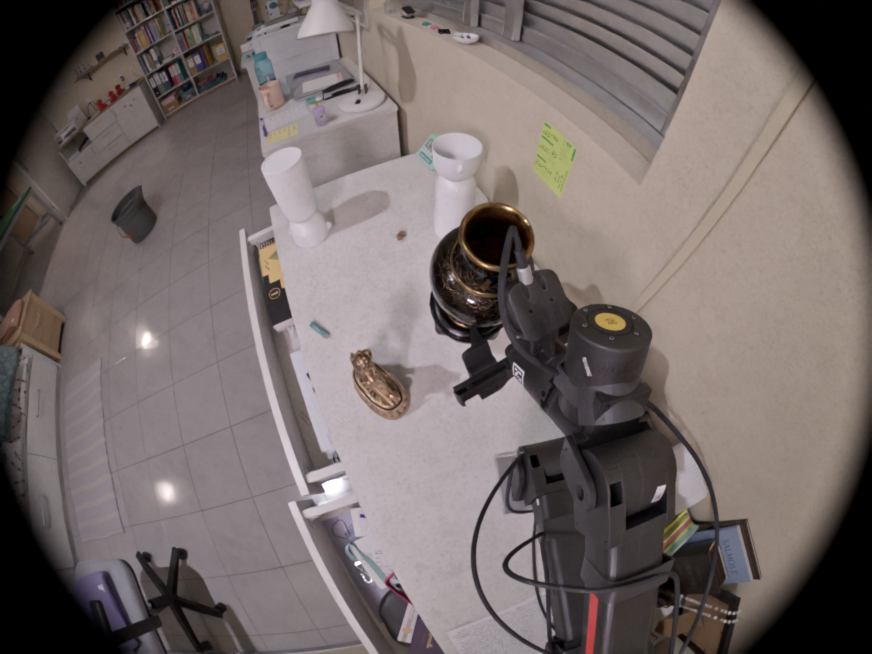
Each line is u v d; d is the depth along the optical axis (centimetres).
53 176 171.3
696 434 34.7
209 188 186.0
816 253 12.8
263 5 222.9
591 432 21.3
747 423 25.0
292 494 111.6
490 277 30.9
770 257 18.1
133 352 135.1
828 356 13.2
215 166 197.2
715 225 23.7
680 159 24.3
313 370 53.8
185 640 70.3
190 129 235.8
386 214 67.4
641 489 17.0
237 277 152.7
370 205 68.6
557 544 28.2
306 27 45.9
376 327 56.9
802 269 14.7
